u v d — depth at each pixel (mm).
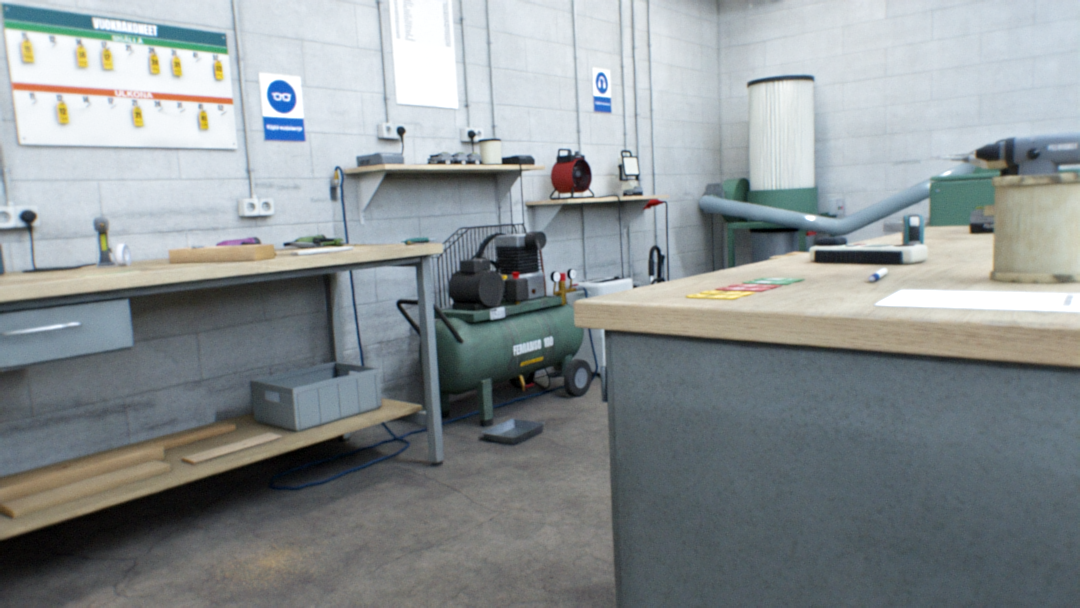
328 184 3571
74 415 2799
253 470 3243
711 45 6250
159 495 3003
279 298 3404
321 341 3577
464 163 3905
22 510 2225
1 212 2579
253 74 3269
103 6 2817
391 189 3849
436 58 4031
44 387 2722
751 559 976
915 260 1344
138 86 2908
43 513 2238
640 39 5471
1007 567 790
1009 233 1045
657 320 1002
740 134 6313
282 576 2275
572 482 2916
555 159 4810
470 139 4184
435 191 4070
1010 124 5113
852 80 5708
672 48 5800
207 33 3100
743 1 6156
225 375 3229
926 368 816
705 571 1022
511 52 4468
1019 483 774
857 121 5723
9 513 2228
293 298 3457
